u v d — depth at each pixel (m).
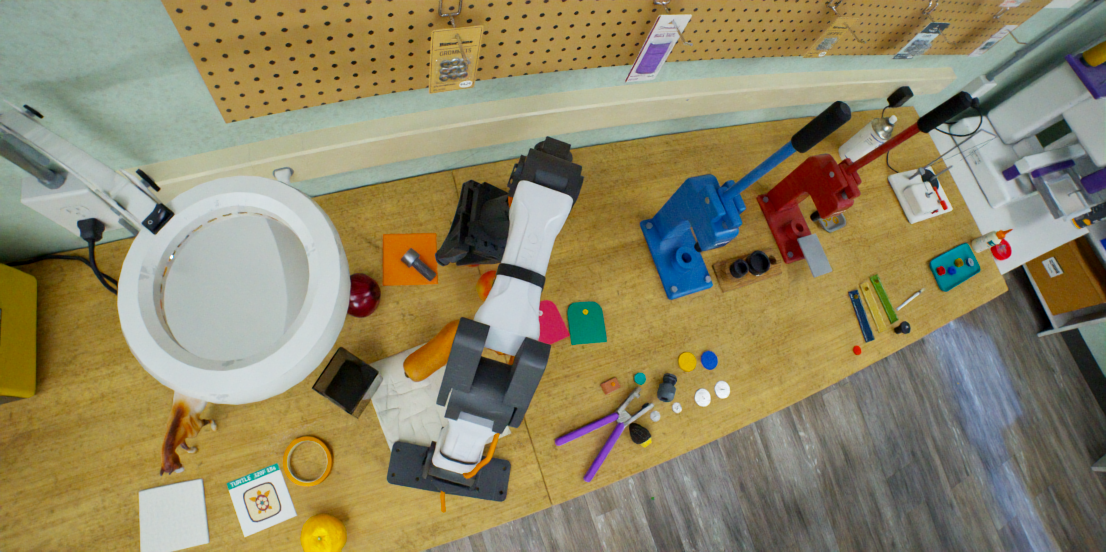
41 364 0.727
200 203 0.350
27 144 0.440
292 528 0.751
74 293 0.774
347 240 0.944
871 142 1.266
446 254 0.766
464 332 0.488
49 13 0.452
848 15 0.912
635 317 1.039
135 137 0.638
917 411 2.182
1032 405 2.405
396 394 0.872
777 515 1.845
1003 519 2.104
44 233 0.739
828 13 0.888
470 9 0.637
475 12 0.645
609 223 1.099
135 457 0.720
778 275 1.167
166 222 0.336
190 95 0.615
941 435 2.173
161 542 0.687
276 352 0.331
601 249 1.073
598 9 0.716
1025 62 1.530
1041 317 2.669
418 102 0.824
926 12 0.973
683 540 1.730
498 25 0.682
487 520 0.838
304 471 0.788
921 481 2.059
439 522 0.817
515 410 0.536
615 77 0.946
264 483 0.762
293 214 0.368
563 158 0.699
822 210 1.072
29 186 0.621
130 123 0.612
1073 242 2.398
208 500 0.730
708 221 0.928
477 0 0.627
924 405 2.205
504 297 0.520
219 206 0.357
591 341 0.995
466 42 0.631
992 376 2.392
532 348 0.500
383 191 0.996
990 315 2.542
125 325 0.308
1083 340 2.566
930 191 1.342
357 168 0.866
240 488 0.749
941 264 1.337
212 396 0.314
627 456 0.937
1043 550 2.102
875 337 1.183
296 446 0.797
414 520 0.808
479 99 0.874
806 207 1.264
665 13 0.768
